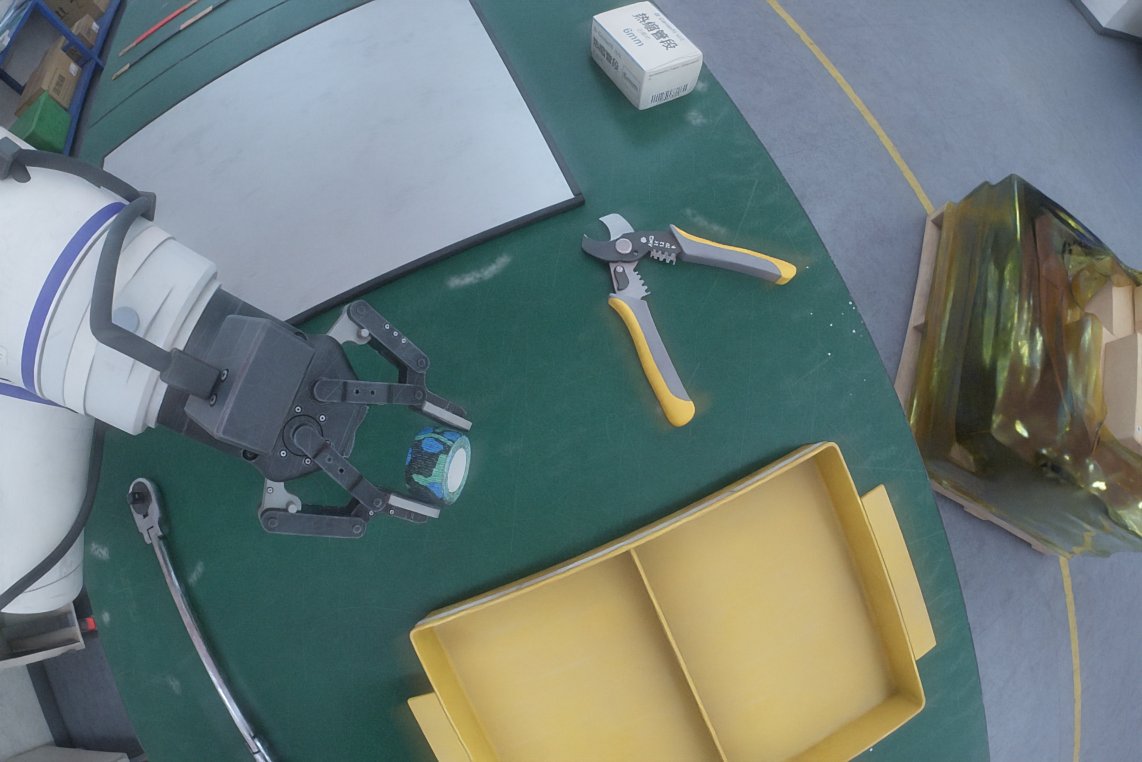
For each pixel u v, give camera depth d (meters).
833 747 0.276
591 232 0.398
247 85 0.452
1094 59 1.554
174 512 0.354
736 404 0.363
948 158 1.320
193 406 0.134
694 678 0.314
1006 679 0.928
